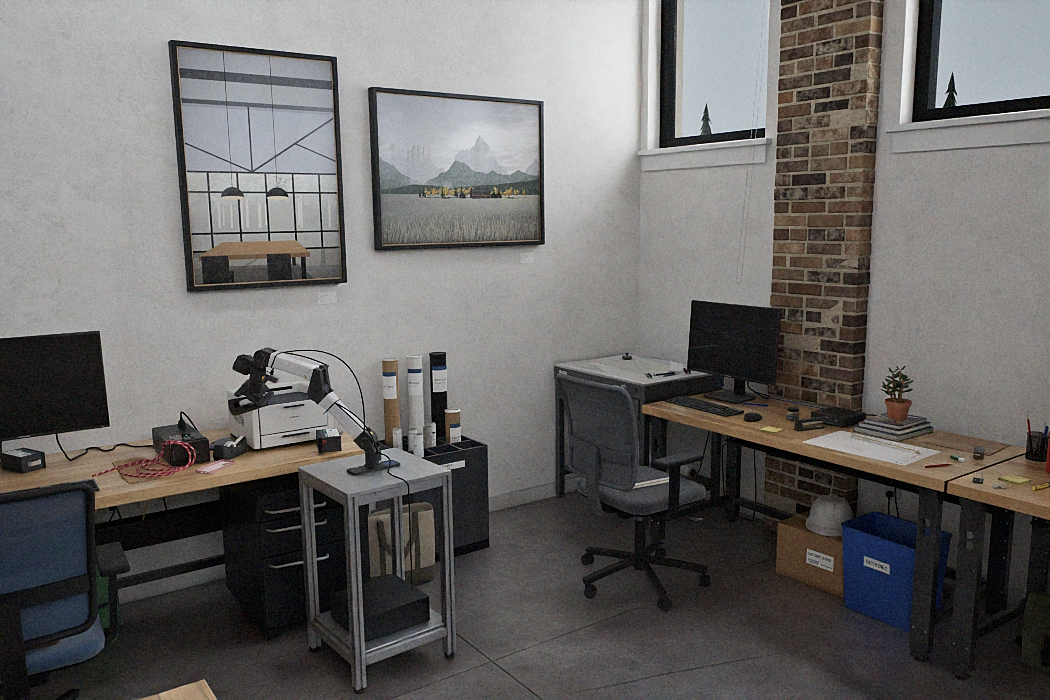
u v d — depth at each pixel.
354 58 4.177
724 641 3.452
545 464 5.205
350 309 4.332
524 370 5.022
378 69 4.257
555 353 5.141
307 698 3.078
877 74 3.957
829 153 4.126
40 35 3.408
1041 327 3.506
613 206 5.261
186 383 3.908
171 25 3.682
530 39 4.756
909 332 3.984
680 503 3.758
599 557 4.315
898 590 3.509
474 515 4.381
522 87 4.765
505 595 3.895
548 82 4.863
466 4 4.496
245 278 3.961
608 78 5.112
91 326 3.648
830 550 3.848
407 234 4.417
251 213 3.939
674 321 5.243
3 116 3.370
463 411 4.808
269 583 3.413
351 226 4.278
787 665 3.263
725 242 4.843
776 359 4.218
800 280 4.337
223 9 3.797
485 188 4.657
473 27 4.538
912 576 3.448
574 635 3.516
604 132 5.146
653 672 3.225
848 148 4.039
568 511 4.992
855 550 3.652
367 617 3.168
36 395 3.250
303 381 3.986
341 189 4.166
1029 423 3.333
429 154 4.433
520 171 4.776
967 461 3.319
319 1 4.042
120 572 2.613
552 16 4.822
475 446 4.453
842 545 3.796
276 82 3.930
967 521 3.064
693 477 4.934
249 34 3.875
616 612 3.716
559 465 5.195
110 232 3.645
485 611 3.740
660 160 5.173
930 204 3.837
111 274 3.668
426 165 4.431
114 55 3.570
